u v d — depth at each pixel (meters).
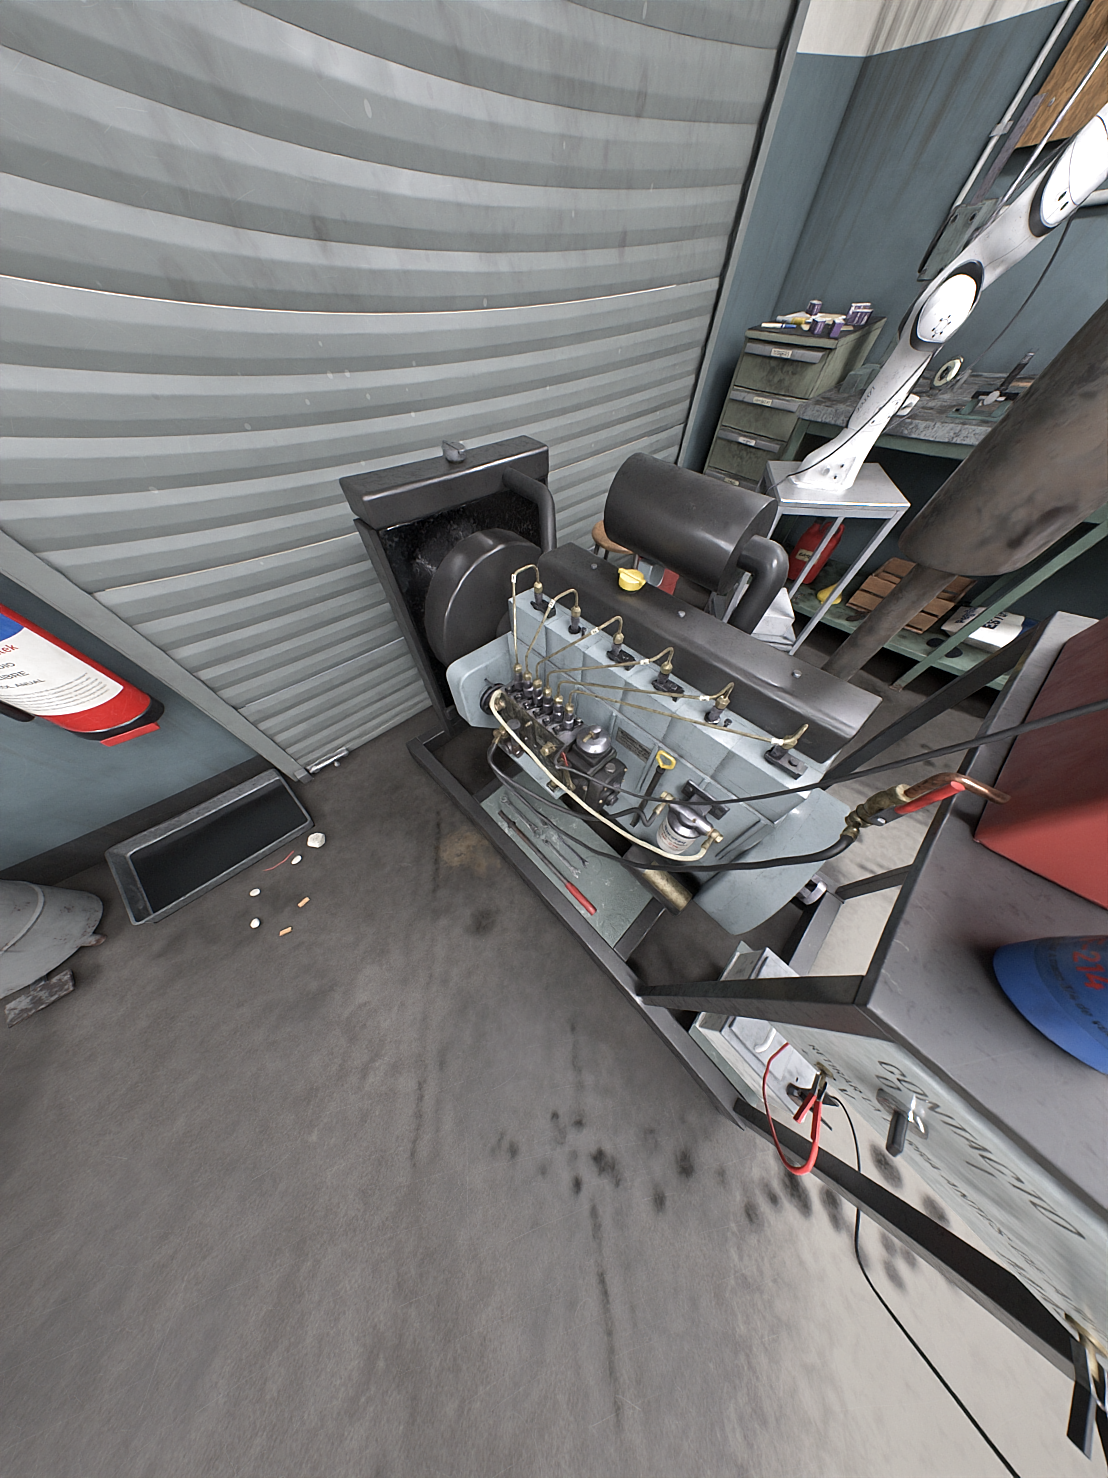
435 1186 0.905
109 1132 0.964
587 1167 0.926
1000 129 1.539
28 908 1.035
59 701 0.878
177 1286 0.856
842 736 0.586
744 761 0.637
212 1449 0.783
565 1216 0.889
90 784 1.143
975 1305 0.891
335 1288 0.845
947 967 0.309
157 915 1.174
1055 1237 0.305
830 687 0.630
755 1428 0.799
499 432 1.272
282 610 1.117
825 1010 0.336
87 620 0.888
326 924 1.192
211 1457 0.780
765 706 0.645
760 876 0.746
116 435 0.804
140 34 0.690
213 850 1.318
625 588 0.769
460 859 1.323
